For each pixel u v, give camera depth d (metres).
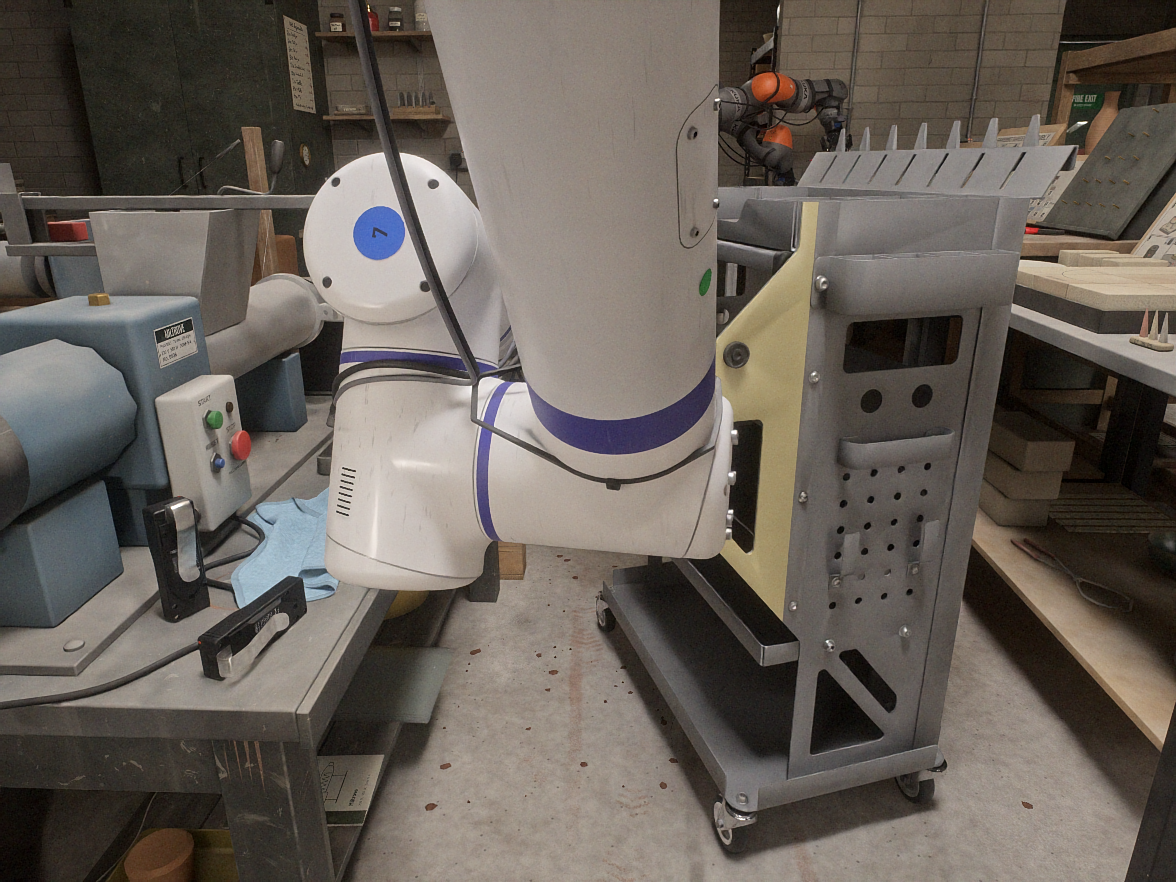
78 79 3.979
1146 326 1.238
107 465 0.897
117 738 0.772
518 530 0.463
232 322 1.152
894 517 1.172
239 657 0.729
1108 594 1.610
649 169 0.269
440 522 0.466
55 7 3.875
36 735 0.775
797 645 1.201
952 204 1.032
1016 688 1.705
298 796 0.795
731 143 6.828
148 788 0.791
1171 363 1.130
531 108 0.249
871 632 1.232
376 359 0.465
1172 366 1.114
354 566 0.462
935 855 1.296
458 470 0.452
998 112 3.842
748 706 1.464
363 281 0.435
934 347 2.025
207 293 1.051
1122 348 1.222
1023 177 1.118
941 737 1.562
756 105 3.240
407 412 0.461
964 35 3.740
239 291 1.146
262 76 3.425
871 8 3.721
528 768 1.488
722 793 1.263
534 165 0.265
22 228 1.068
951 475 1.177
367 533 0.460
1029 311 1.527
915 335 2.127
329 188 0.440
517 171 0.271
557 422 0.386
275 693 0.721
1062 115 2.924
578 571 2.206
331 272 0.437
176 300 0.968
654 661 1.527
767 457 1.071
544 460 0.437
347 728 1.404
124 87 3.464
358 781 1.278
